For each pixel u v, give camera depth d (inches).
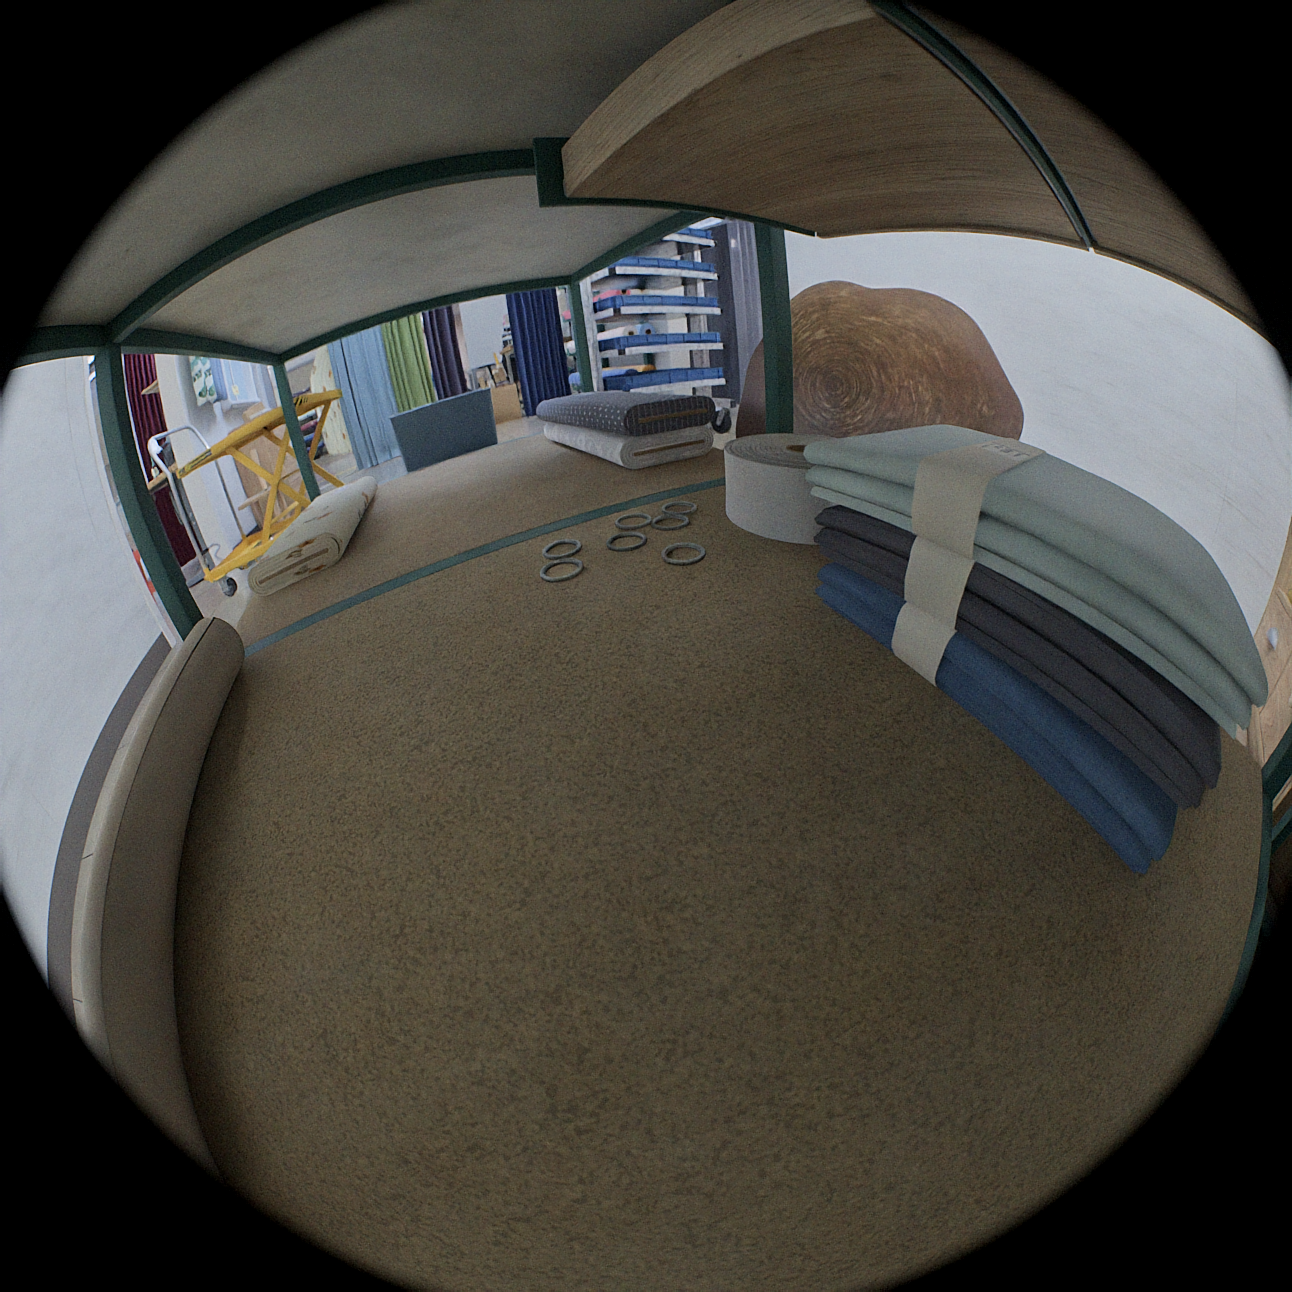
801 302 29.18
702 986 6.64
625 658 14.99
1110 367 19.69
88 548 19.44
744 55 2.50
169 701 9.90
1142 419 18.87
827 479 12.08
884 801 9.41
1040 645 7.99
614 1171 3.37
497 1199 2.44
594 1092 4.89
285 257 12.39
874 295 24.23
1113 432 23.40
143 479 10.55
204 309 11.15
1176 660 4.26
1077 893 5.63
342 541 27.12
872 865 8.15
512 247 28.97
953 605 10.17
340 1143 2.50
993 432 22.04
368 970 6.62
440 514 31.91
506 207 19.08
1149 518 7.01
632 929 7.80
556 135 10.52
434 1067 4.98
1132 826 5.13
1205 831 4.00
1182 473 16.26
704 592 17.90
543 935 7.74
